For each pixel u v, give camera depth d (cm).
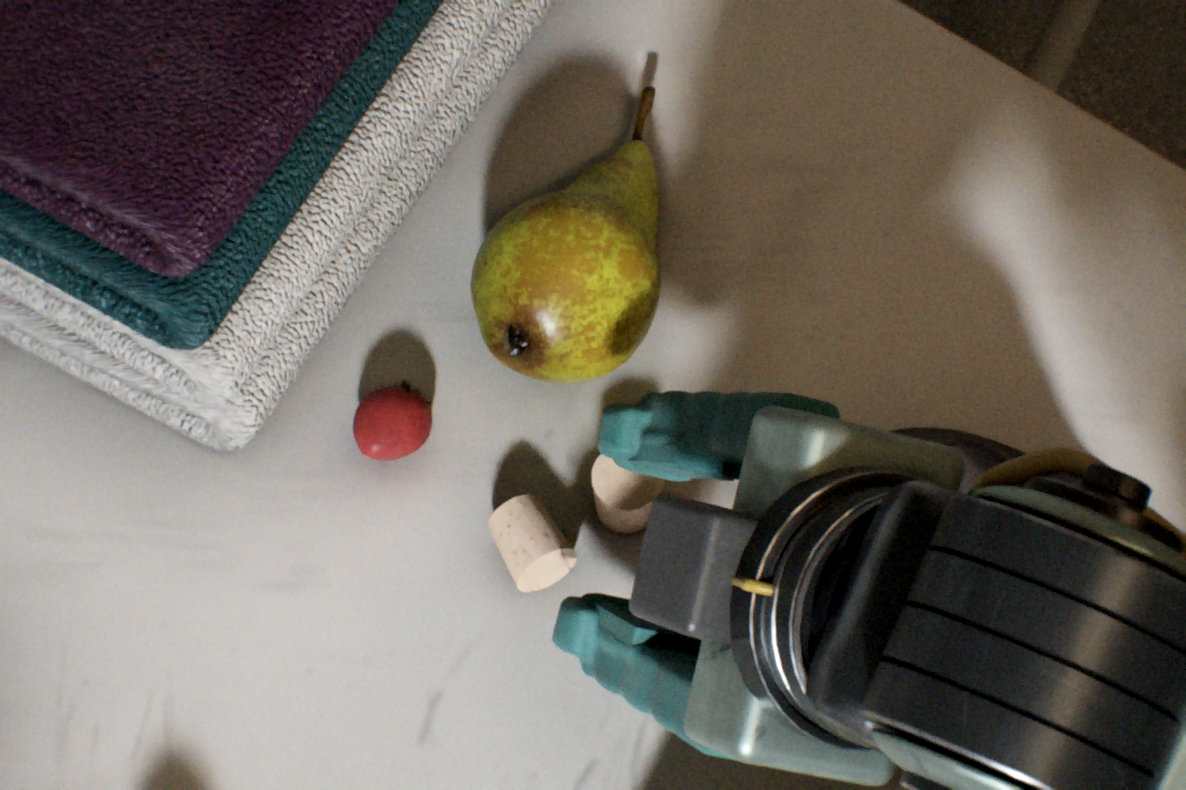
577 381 95.3
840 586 77.9
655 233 97.6
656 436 87.7
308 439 96.8
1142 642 67.2
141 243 85.8
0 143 85.2
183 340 88.2
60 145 84.8
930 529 72.8
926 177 101.2
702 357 98.2
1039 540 67.4
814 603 74.4
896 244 100.1
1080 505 68.7
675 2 104.0
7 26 86.6
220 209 85.0
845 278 99.5
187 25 86.5
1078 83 208.4
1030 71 189.2
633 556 95.2
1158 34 210.2
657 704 84.6
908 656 68.6
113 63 86.0
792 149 101.6
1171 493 96.4
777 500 77.1
